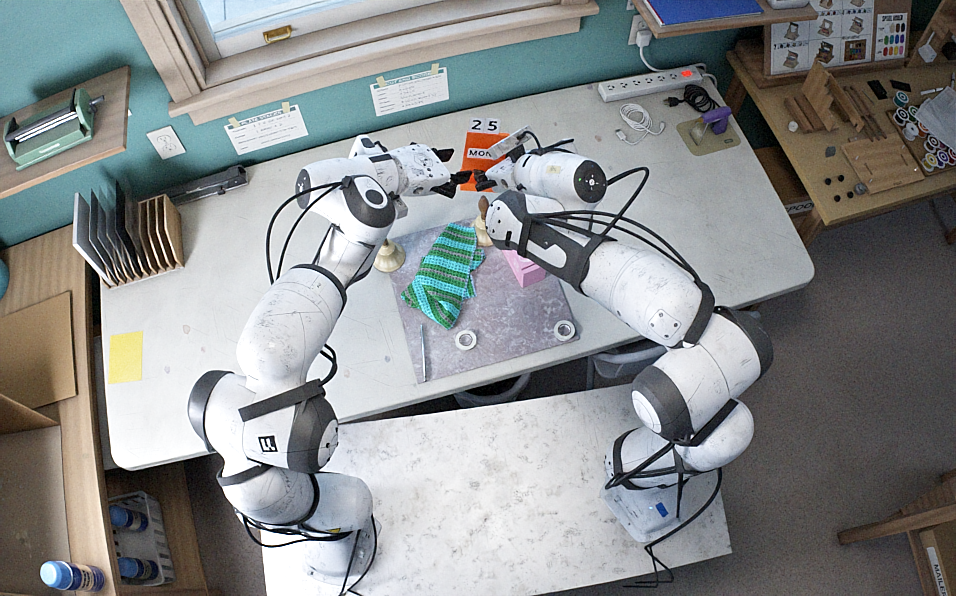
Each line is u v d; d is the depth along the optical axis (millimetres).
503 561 1401
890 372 2203
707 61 1911
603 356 1606
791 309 2332
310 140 1786
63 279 1652
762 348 855
